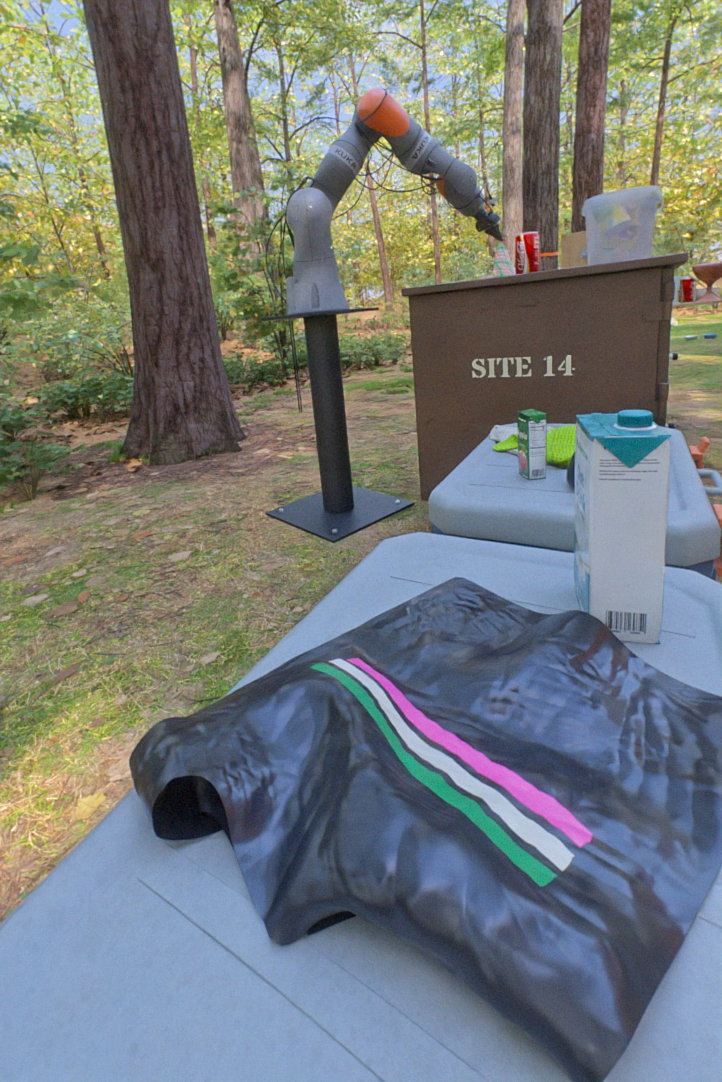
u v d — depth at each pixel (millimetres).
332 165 1739
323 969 239
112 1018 234
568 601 503
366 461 2742
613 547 421
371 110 1677
